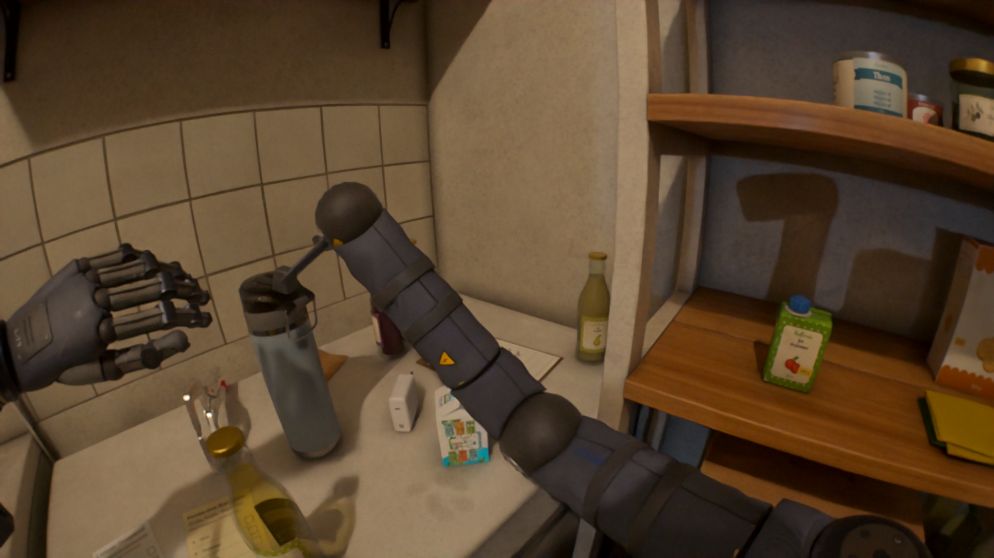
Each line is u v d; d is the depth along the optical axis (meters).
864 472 0.224
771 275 0.538
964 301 0.233
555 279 0.844
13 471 0.236
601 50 0.608
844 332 0.425
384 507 0.399
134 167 0.463
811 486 0.361
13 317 0.122
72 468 0.341
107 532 0.270
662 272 0.673
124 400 0.505
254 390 0.612
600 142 0.674
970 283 0.223
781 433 0.279
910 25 0.250
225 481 0.406
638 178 0.320
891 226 0.378
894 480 0.201
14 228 0.297
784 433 0.277
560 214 0.784
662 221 0.644
